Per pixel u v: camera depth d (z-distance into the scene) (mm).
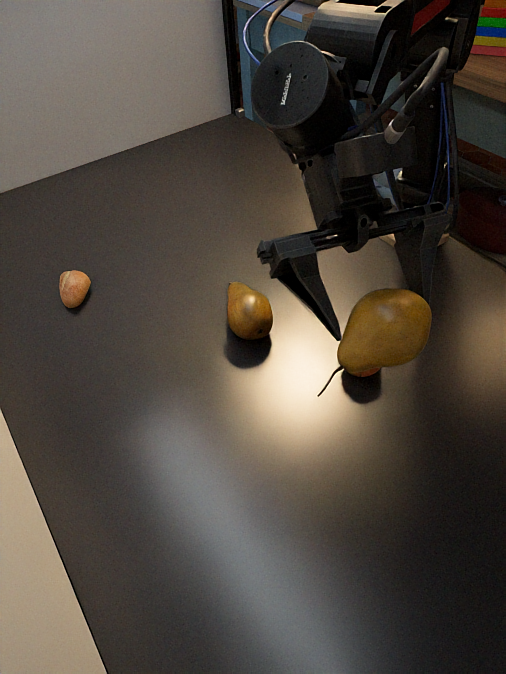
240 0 1913
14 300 891
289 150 436
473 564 550
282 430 679
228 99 1332
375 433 667
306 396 714
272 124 372
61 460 667
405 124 316
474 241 1835
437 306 821
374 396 708
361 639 508
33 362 788
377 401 702
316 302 414
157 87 1206
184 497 622
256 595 541
